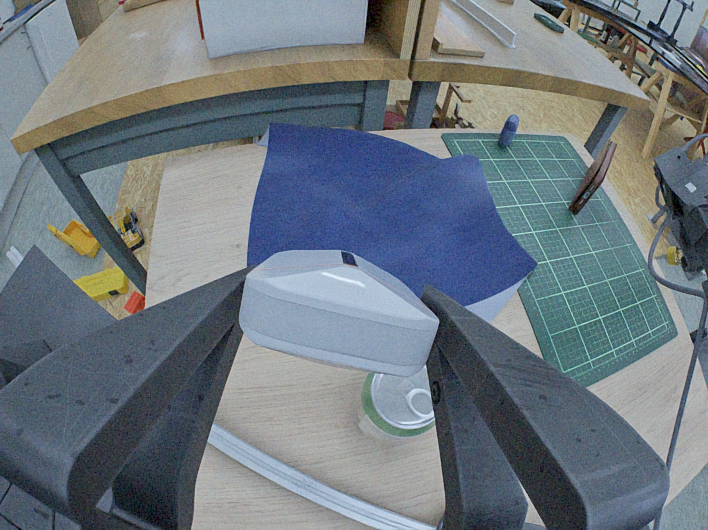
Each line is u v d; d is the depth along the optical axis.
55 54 1.425
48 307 0.332
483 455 0.068
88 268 1.197
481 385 0.062
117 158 0.537
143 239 1.266
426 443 0.323
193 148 1.574
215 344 0.072
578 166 0.566
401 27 0.441
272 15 0.425
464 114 1.854
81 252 1.137
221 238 0.432
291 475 0.282
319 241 0.424
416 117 0.647
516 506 0.061
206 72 0.437
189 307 0.066
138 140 0.522
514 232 0.466
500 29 0.598
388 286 0.080
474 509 0.060
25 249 1.213
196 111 0.504
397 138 0.553
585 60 0.647
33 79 1.285
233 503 0.277
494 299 0.411
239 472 0.295
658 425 0.323
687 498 0.778
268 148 0.514
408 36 0.444
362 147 0.507
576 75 0.573
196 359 0.062
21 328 0.311
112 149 0.517
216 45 0.444
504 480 0.064
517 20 0.726
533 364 0.061
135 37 0.539
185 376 0.058
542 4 2.399
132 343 0.050
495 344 0.068
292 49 0.477
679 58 1.639
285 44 0.475
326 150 0.512
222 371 0.078
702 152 2.309
